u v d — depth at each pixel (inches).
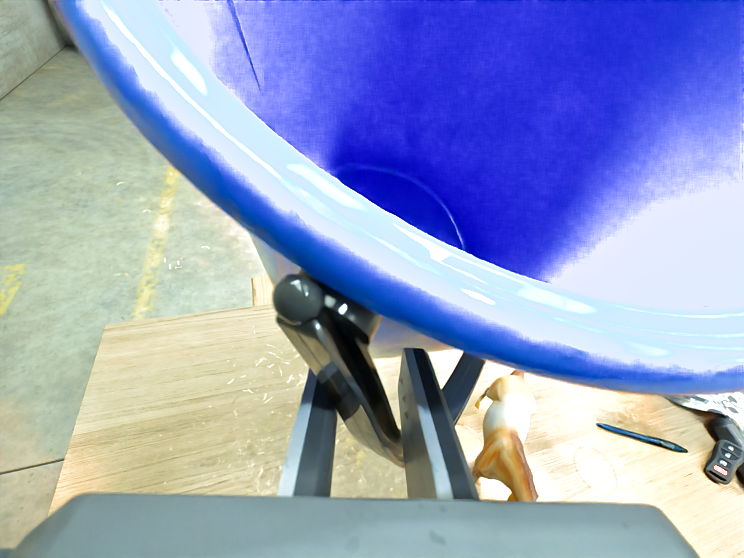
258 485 15.81
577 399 21.87
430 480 2.67
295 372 20.09
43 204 65.53
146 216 67.79
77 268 56.13
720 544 17.16
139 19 2.16
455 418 7.71
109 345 19.44
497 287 2.06
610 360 1.98
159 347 19.84
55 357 45.30
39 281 53.21
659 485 18.79
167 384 18.41
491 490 17.24
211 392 18.48
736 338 2.33
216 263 61.85
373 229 1.99
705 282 4.25
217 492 15.37
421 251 2.03
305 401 3.30
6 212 62.50
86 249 59.31
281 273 5.96
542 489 17.67
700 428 21.80
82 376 44.13
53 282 53.49
